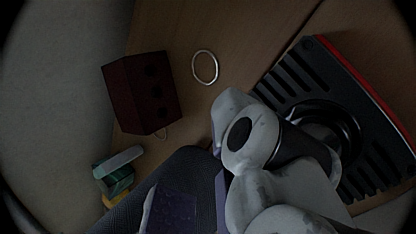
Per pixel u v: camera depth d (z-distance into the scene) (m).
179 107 0.215
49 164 0.320
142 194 0.153
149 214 0.077
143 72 0.178
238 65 0.157
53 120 0.262
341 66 0.082
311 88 0.093
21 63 0.173
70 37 0.198
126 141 0.340
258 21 0.134
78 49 0.217
